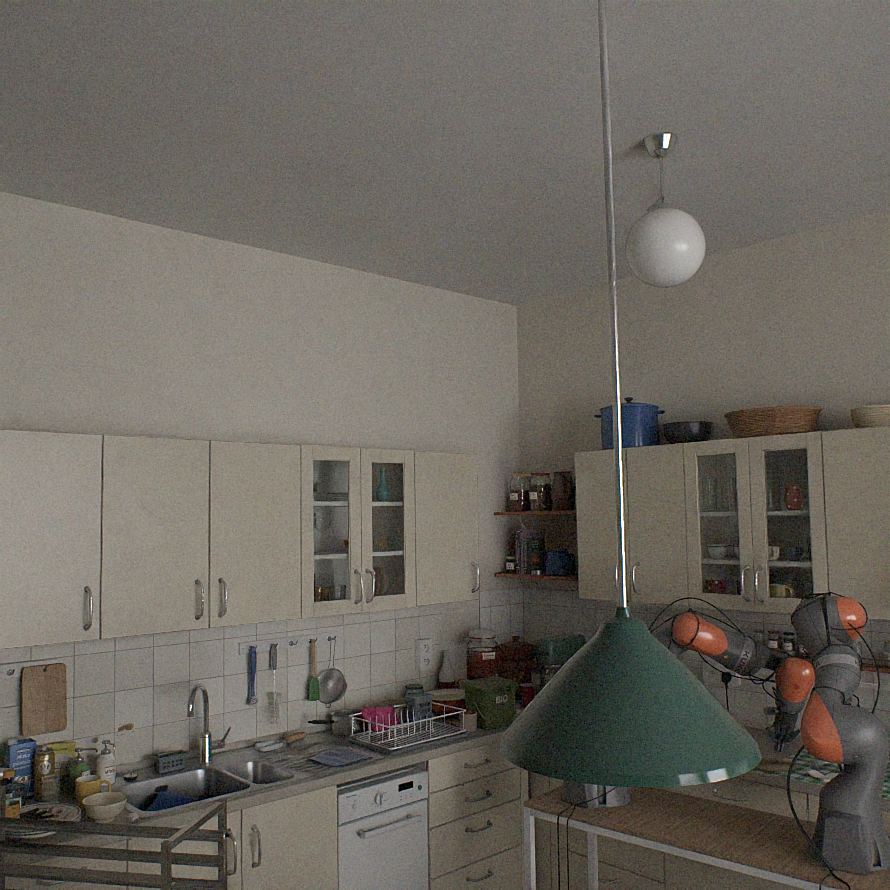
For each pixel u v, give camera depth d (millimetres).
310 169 2923
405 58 2218
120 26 2041
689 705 1004
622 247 3839
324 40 2126
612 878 3533
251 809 2919
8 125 2539
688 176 3031
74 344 3195
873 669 3269
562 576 4268
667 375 4123
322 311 3976
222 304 3628
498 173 2985
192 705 3105
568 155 2842
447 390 4479
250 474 3281
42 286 3130
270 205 3254
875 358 3399
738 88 2396
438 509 3922
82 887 2523
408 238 3673
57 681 3017
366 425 4103
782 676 2993
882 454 3041
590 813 2925
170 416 3435
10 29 2037
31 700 2951
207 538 3141
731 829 2743
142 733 3256
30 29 2040
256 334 3730
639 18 2048
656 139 2683
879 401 3381
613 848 3537
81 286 3227
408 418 4285
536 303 4777
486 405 4668
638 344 4256
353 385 4067
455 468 4013
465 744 3583
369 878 3233
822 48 2185
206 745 3282
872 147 2793
